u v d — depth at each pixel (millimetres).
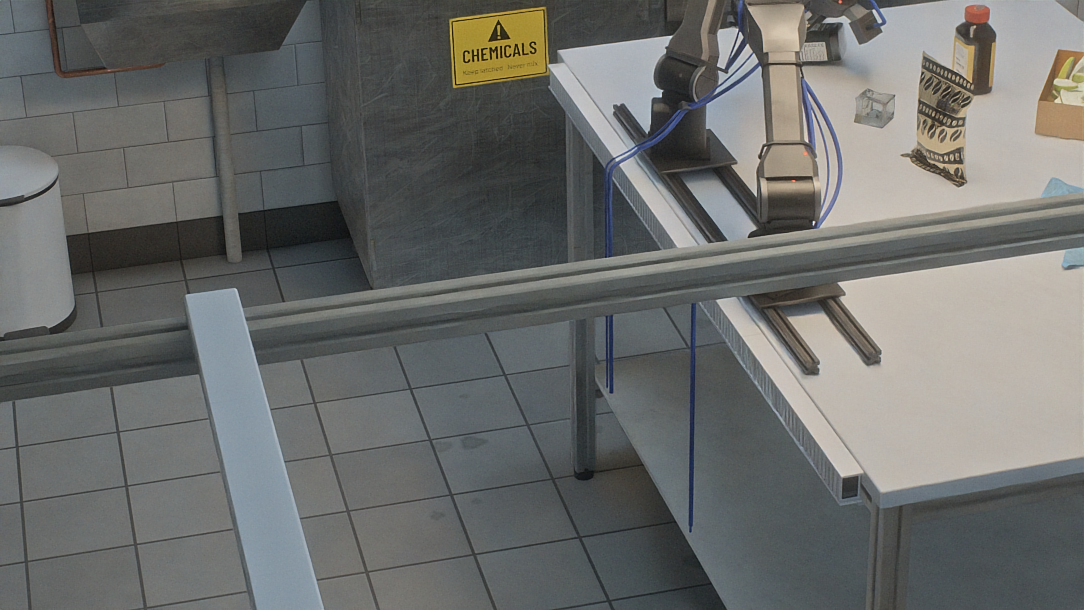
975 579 3611
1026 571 3626
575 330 4144
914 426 2827
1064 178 3435
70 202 5016
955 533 3724
